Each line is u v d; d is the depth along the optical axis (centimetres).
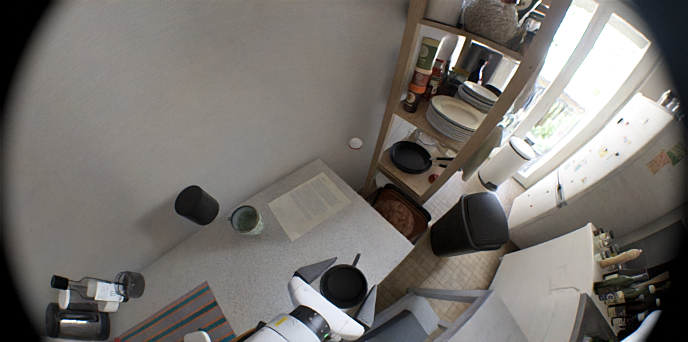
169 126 24.2
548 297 40.3
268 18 22.8
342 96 53.2
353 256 46.2
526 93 61.2
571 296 27.4
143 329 22.2
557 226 73.4
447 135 56.4
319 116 53.2
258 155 47.2
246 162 45.7
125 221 24.7
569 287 31.4
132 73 13.4
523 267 73.1
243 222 47.8
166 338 23.4
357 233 50.4
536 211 90.3
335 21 31.2
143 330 22.0
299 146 57.0
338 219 53.0
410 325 67.6
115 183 19.6
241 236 47.4
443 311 88.1
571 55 53.1
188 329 27.4
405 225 85.4
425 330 71.6
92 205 16.1
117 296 22.4
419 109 70.8
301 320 15.8
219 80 26.0
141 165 23.2
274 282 40.3
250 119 37.5
